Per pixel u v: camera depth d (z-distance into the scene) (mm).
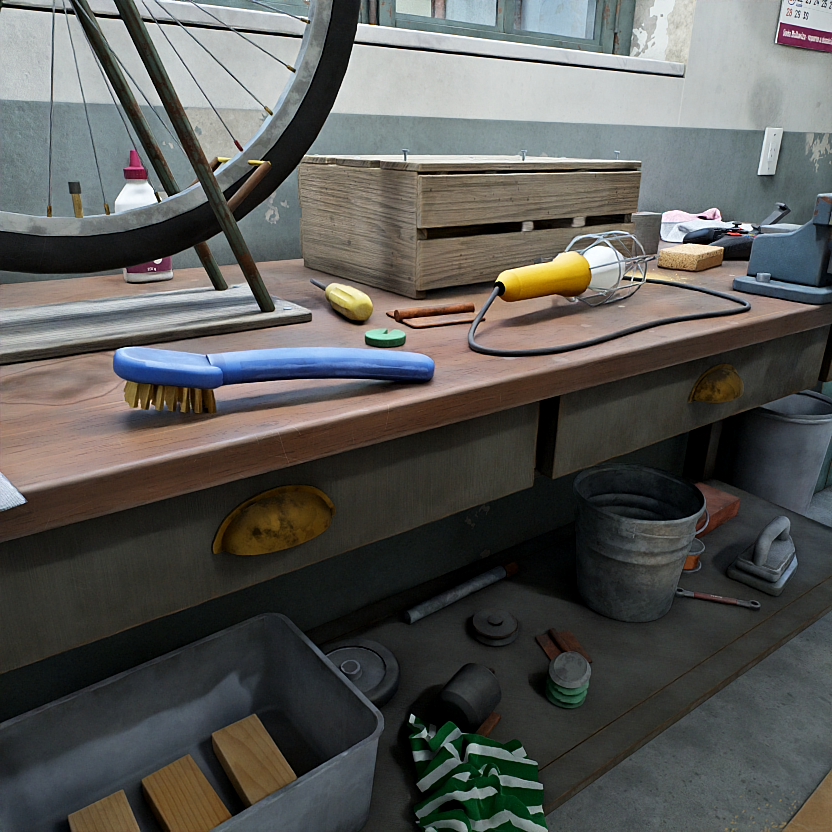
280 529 527
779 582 1465
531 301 876
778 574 1449
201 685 1055
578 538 1396
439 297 888
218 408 514
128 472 425
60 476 409
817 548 1633
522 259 955
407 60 1158
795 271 926
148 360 474
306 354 527
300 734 1092
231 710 1100
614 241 1064
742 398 928
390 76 1149
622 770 1287
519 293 748
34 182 902
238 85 1014
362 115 1139
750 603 1416
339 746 1008
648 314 822
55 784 946
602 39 1607
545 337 717
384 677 1177
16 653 463
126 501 430
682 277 1052
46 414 497
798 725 1395
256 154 745
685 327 767
